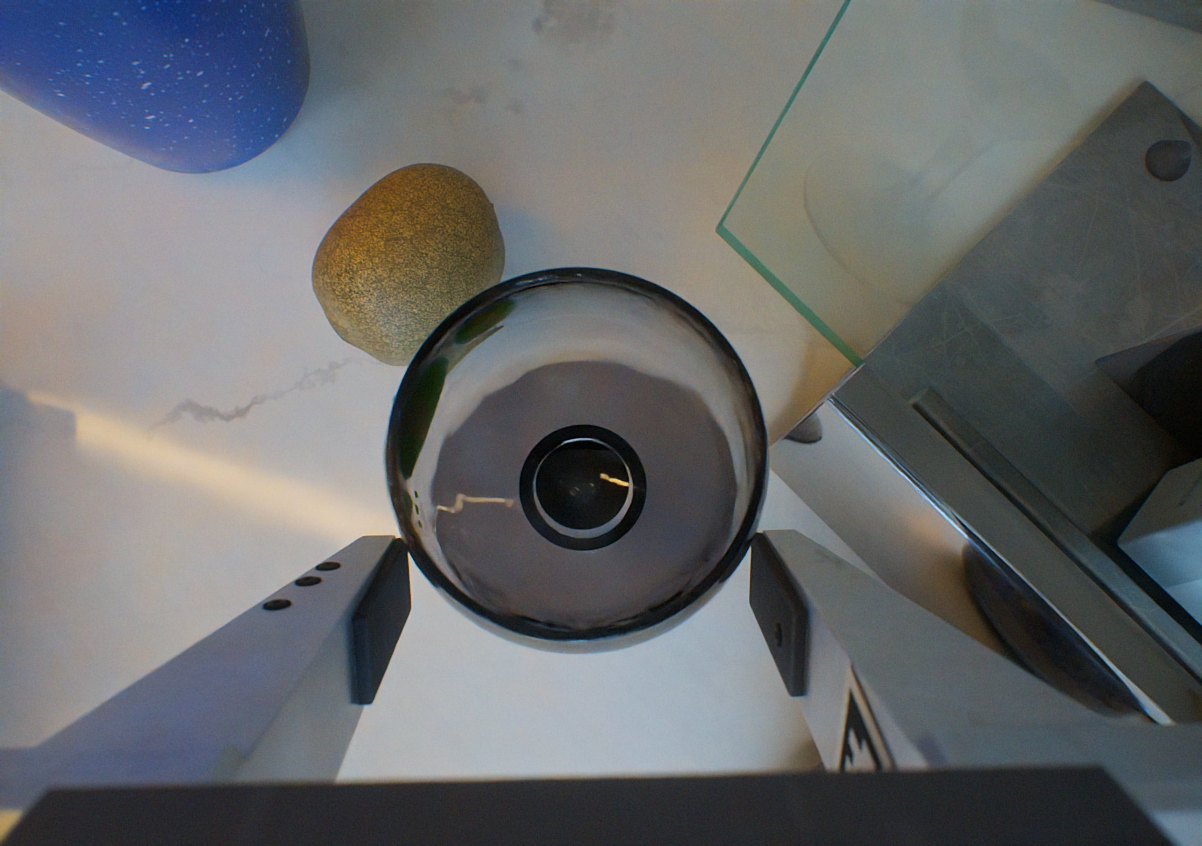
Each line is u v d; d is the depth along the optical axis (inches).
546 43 10.32
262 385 9.70
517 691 9.25
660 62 10.29
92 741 3.52
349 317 8.20
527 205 10.03
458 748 9.17
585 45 10.32
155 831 2.34
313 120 10.16
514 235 9.97
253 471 9.57
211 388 9.70
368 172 10.07
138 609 9.35
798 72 10.29
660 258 9.95
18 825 2.37
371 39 10.31
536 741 9.18
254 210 9.99
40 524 9.47
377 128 10.15
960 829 2.34
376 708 9.22
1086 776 2.55
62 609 9.34
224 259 9.91
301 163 10.08
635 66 10.28
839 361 9.79
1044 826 2.35
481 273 8.52
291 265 9.90
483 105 10.20
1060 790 2.49
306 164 10.08
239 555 9.44
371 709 9.22
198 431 9.63
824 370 9.77
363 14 10.35
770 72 10.28
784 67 10.29
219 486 9.54
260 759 3.52
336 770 4.61
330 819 2.39
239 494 9.53
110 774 3.08
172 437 9.61
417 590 9.40
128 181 10.03
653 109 10.21
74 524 9.47
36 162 10.06
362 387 9.71
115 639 9.30
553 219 10.00
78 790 2.51
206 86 8.14
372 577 5.45
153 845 2.29
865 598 4.96
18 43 6.75
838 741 4.40
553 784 2.53
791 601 5.13
